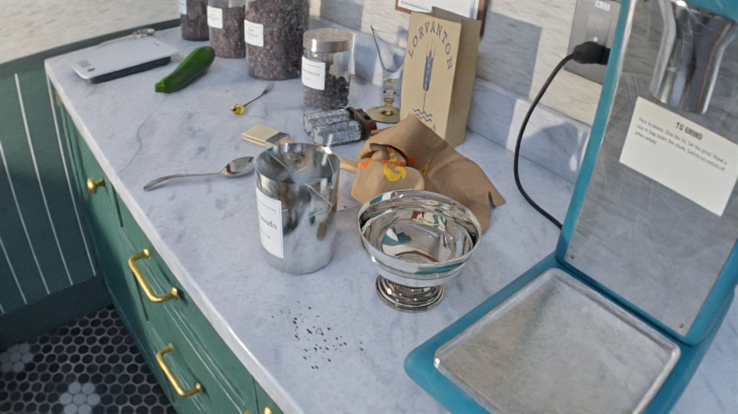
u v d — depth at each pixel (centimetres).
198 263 55.5
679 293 41.7
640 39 37.5
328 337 48.4
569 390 39.1
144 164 72.1
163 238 58.5
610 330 45.0
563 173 77.1
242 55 112.3
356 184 64.6
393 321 50.8
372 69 102.6
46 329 148.4
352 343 48.0
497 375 40.3
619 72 40.3
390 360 46.6
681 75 27.6
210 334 65.3
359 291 54.1
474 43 75.2
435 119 79.3
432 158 73.2
